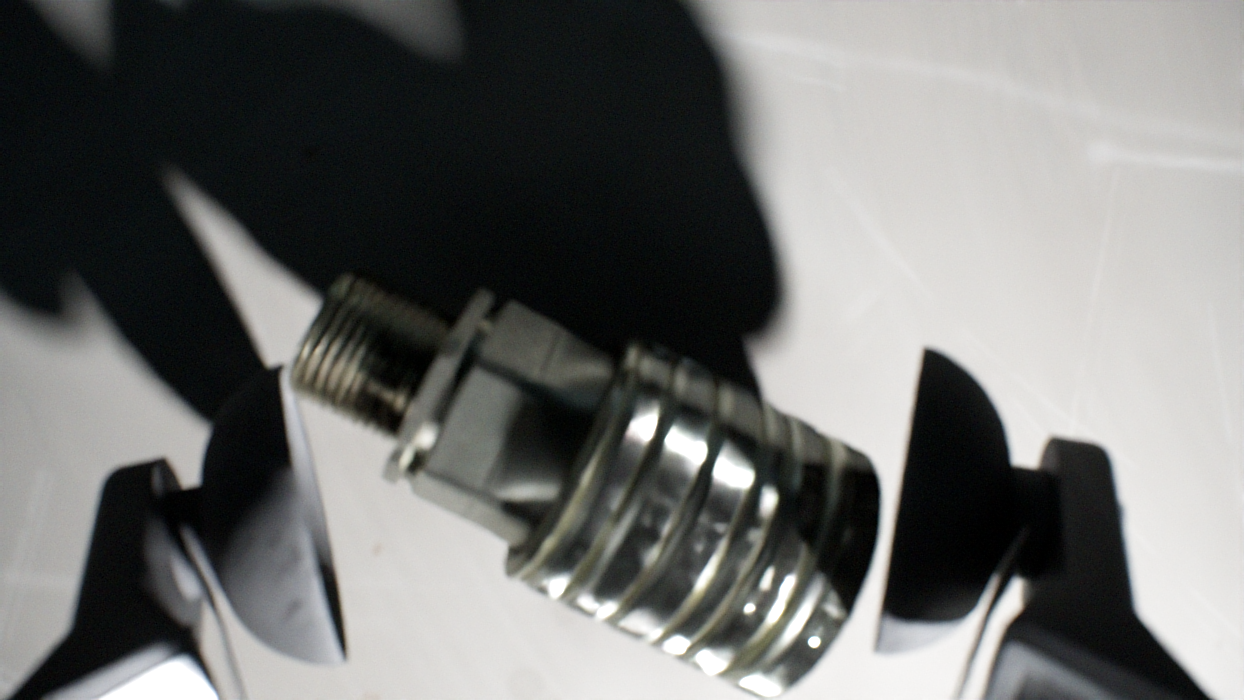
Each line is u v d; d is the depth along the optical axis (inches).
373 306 4.32
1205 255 5.74
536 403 4.18
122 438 5.30
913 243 5.58
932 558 3.72
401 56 5.21
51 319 5.20
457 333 4.21
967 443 3.82
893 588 3.76
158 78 5.11
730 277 5.50
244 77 5.15
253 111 5.17
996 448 3.93
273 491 3.79
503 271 5.38
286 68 5.17
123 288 5.21
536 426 4.18
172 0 5.08
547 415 4.18
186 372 5.29
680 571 4.11
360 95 5.21
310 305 5.31
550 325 4.61
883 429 5.68
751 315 5.54
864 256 5.56
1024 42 5.51
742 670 4.39
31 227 5.14
